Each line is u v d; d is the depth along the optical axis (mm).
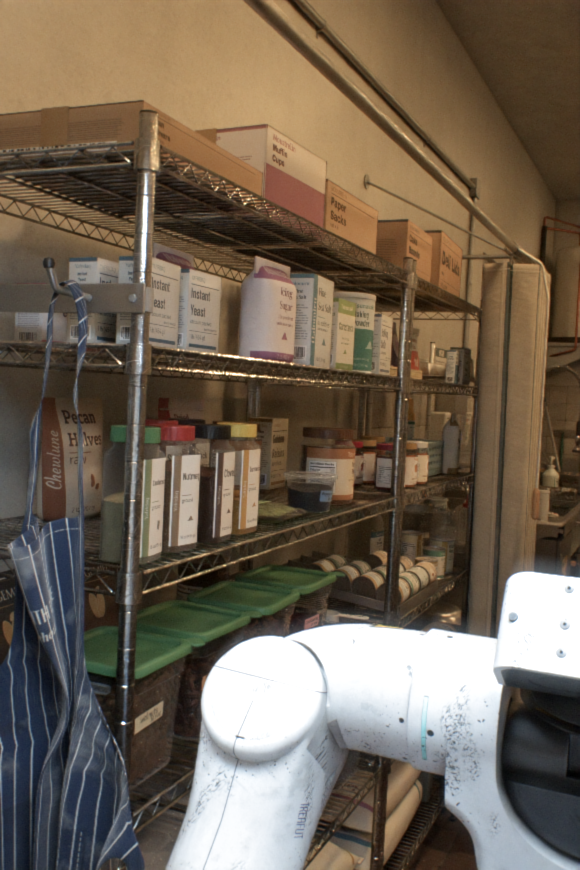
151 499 1235
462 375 2982
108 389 1950
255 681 639
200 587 2032
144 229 1149
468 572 3107
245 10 2415
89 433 1645
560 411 7948
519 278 2804
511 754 599
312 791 624
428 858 2886
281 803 604
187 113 2177
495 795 586
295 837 609
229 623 1498
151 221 1154
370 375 2124
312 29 2831
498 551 2841
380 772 2281
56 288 1110
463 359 2979
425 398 4348
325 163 1834
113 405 1971
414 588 2465
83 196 1506
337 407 3249
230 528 1467
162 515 1274
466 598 3116
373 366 2140
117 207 1585
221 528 1433
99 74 1852
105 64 1868
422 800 2907
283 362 1564
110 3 1871
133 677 1183
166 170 1180
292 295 1649
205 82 2246
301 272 2317
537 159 6628
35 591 1075
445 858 2894
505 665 538
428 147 4120
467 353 3014
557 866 575
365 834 2476
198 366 1957
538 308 2839
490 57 4714
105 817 1126
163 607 1601
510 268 2811
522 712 615
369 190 3418
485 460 2814
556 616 543
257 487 1562
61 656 1124
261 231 1764
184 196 1434
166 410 1939
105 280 1257
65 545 1139
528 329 2801
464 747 590
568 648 530
